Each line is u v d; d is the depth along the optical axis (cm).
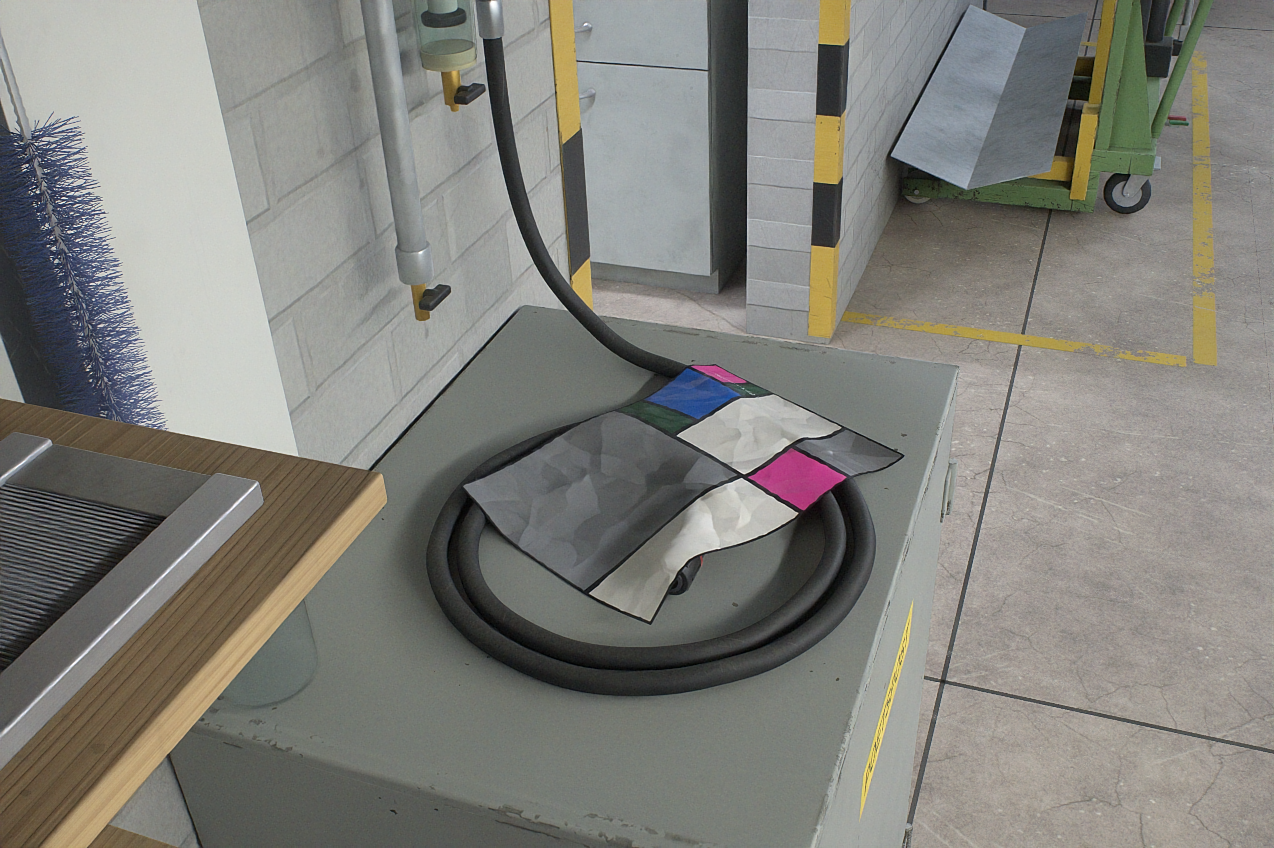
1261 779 181.5
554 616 86.8
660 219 303.2
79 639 31.7
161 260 74.2
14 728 29.4
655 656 81.0
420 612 87.7
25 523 37.0
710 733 77.2
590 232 312.1
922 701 197.6
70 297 63.8
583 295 141.5
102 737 30.1
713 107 286.4
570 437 102.3
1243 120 403.7
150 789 82.9
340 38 89.9
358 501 37.9
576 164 133.4
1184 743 187.9
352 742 77.8
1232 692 196.1
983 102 373.1
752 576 89.5
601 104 292.5
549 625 86.1
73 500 37.4
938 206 356.0
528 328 121.7
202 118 75.6
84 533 35.9
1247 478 242.7
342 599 89.2
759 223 282.2
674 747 76.4
